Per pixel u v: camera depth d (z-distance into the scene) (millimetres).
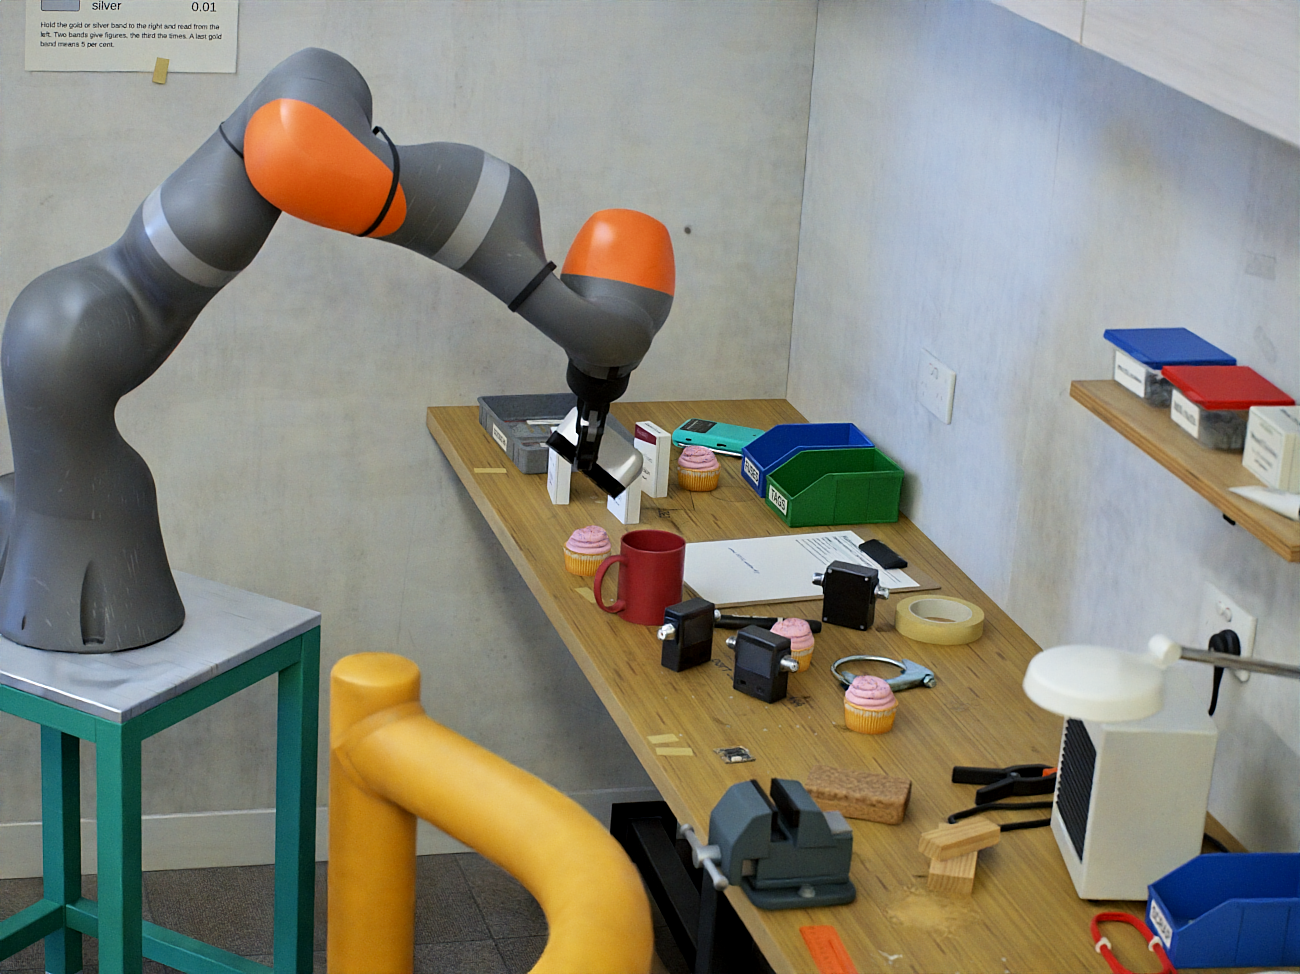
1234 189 2969
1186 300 3086
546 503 3872
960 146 3696
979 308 3652
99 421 3257
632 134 4196
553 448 3454
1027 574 3528
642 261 3167
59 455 3260
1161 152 3132
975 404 3675
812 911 2784
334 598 4311
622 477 3431
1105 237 3280
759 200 4286
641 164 4216
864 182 4045
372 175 3033
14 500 3360
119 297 3254
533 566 3640
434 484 4295
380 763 2422
